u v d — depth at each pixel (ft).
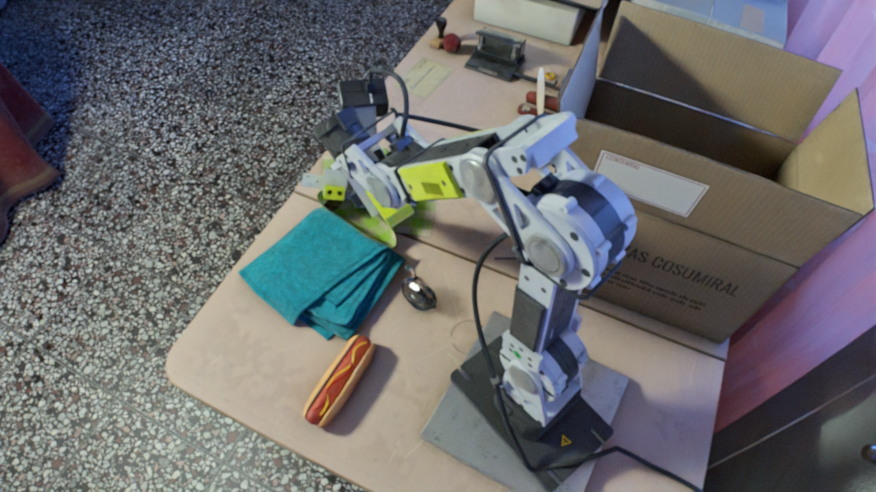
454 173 1.580
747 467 3.589
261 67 7.870
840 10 3.372
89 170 6.592
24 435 4.615
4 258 5.766
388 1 9.029
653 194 2.102
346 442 2.365
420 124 3.581
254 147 6.873
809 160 2.346
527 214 1.389
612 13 4.505
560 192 1.396
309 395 2.486
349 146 2.160
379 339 2.663
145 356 5.147
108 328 5.308
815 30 3.608
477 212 3.149
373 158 2.169
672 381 2.558
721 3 3.536
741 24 3.377
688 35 2.422
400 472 2.295
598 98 2.858
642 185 2.086
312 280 2.729
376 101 2.375
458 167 1.546
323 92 7.545
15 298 5.467
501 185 1.401
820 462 2.756
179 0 9.017
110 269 5.728
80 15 8.777
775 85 2.392
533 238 1.413
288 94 7.507
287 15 8.722
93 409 4.806
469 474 2.296
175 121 7.147
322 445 2.353
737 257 2.186
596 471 2.308
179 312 5.448
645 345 2.671
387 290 2.828
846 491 2.424
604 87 2.790
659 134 2.860
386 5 8.950
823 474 2.680
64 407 4.799
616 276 2.622
